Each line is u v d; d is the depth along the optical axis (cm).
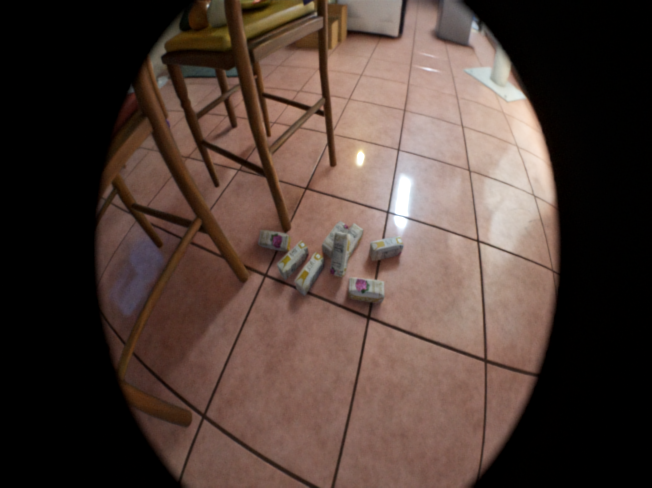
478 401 46.3
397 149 96.5
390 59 158.8
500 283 61.6
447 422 44.9
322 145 98.8
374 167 89.9
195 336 56.3
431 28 226.6
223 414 47.0
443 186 83.6
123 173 97.7
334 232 67.8
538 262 64.7
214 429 45.3
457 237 70.9
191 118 65.9
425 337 55.1
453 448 42.0
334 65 151.7
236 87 78.1
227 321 58.4
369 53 166.1
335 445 44.0
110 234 76.3
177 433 44.2
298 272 65.7
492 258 66.2
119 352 52.8
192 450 42.6
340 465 42.0
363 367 52.0
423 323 56.9
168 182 90.2
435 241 70.2
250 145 100.9
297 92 128.9
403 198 80.5
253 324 58.0
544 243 68.6
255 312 59.7
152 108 30.2
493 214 75.9
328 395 49.1
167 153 35.6
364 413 47.0
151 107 30.1
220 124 113.3
